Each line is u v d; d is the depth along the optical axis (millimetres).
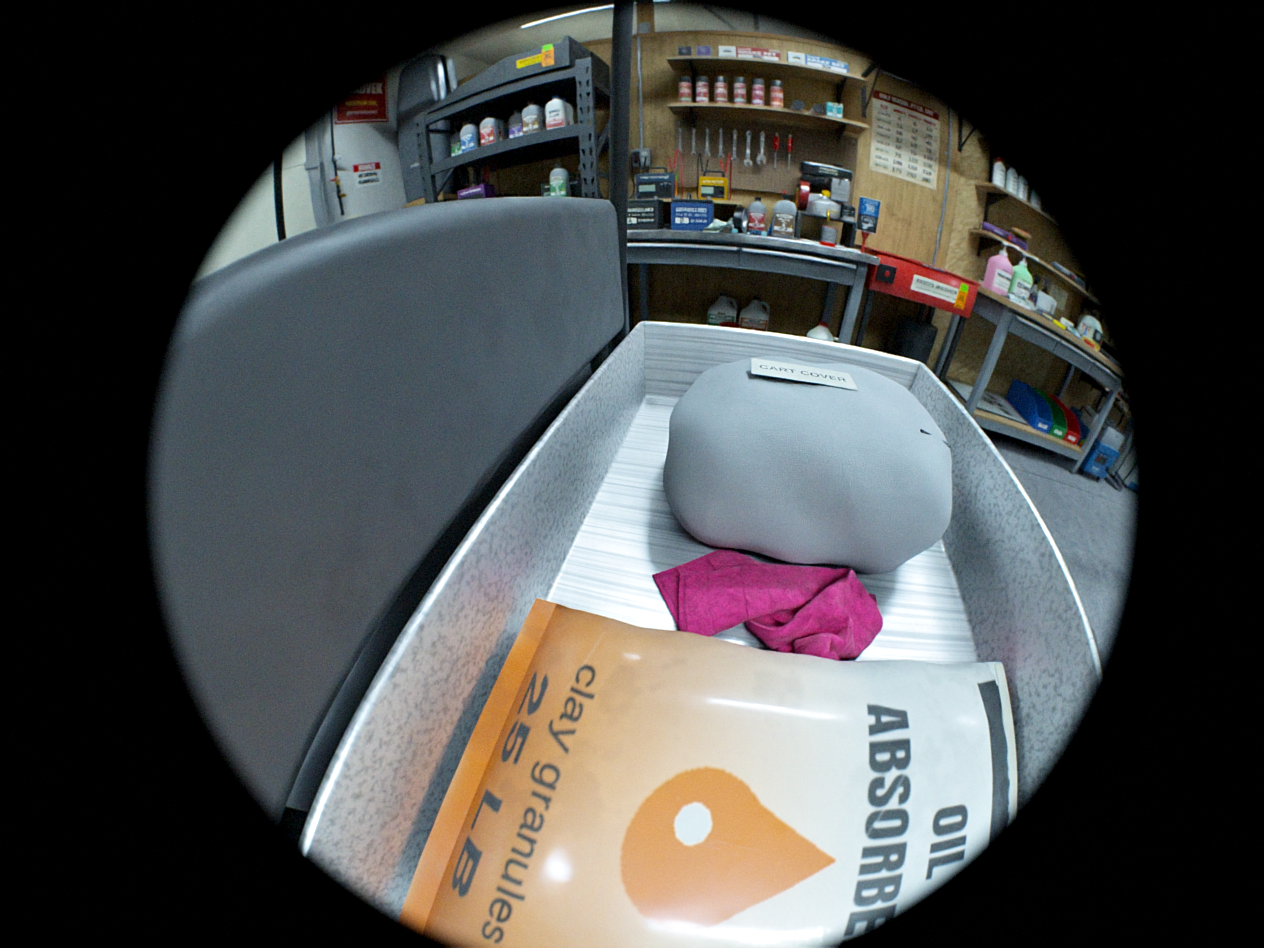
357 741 151
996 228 1044
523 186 1775
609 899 132
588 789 192
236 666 94
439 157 1450
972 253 1318
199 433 78
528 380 358
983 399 1648
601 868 149
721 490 383
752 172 1467
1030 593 254
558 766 205
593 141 1164
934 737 186
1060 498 1250
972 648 331
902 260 1248
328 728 203
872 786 171
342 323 145
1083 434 1358
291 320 113
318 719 143
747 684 244
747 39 858
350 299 145
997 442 1650
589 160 1235
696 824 170
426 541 247
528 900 129
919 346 1568
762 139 1286
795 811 169
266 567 120
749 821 169
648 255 1525
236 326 84
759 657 270
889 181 1257
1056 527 1100
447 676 248
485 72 876
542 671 278
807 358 653
